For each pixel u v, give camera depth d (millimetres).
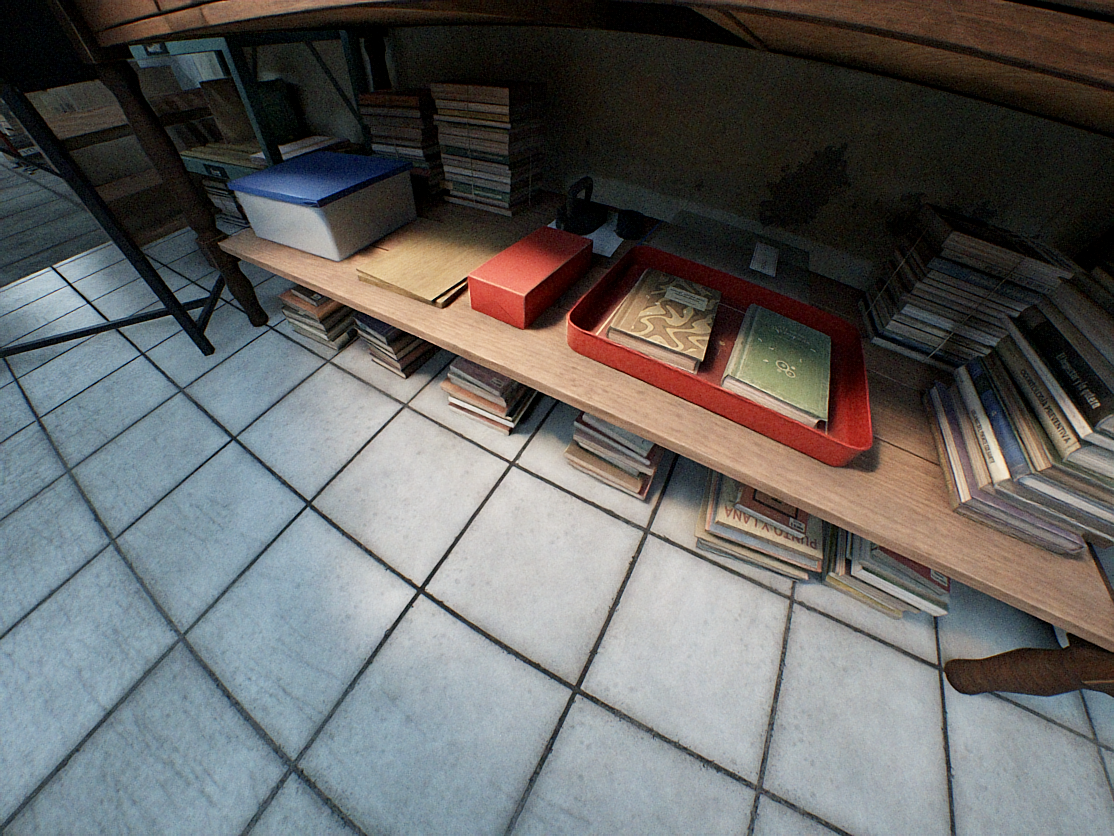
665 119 767
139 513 581
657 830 371
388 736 421
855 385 499
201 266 1179
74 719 380
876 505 396
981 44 128
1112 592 343
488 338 552
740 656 506
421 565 579
